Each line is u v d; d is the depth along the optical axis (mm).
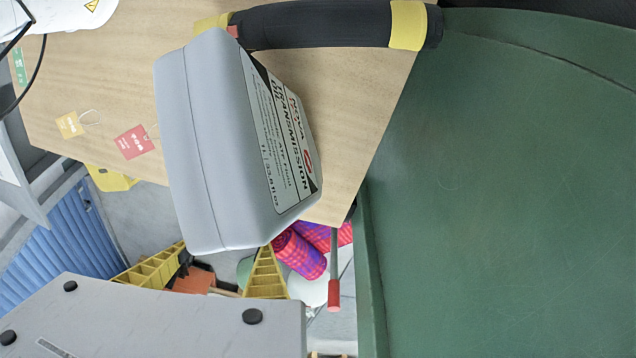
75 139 362
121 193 1590
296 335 58
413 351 307
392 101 309
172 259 125
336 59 281
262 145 152
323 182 399
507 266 203
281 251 1504
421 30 146
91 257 1629
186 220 134
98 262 1735
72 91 299
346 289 2078
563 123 161
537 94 196
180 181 132
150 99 317
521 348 151
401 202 493
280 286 107
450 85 383
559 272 142
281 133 196
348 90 305
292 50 276
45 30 158
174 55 128
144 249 2044
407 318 354
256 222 126
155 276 106
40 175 865
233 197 125
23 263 867
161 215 1703
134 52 270
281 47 173
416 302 345
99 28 240
